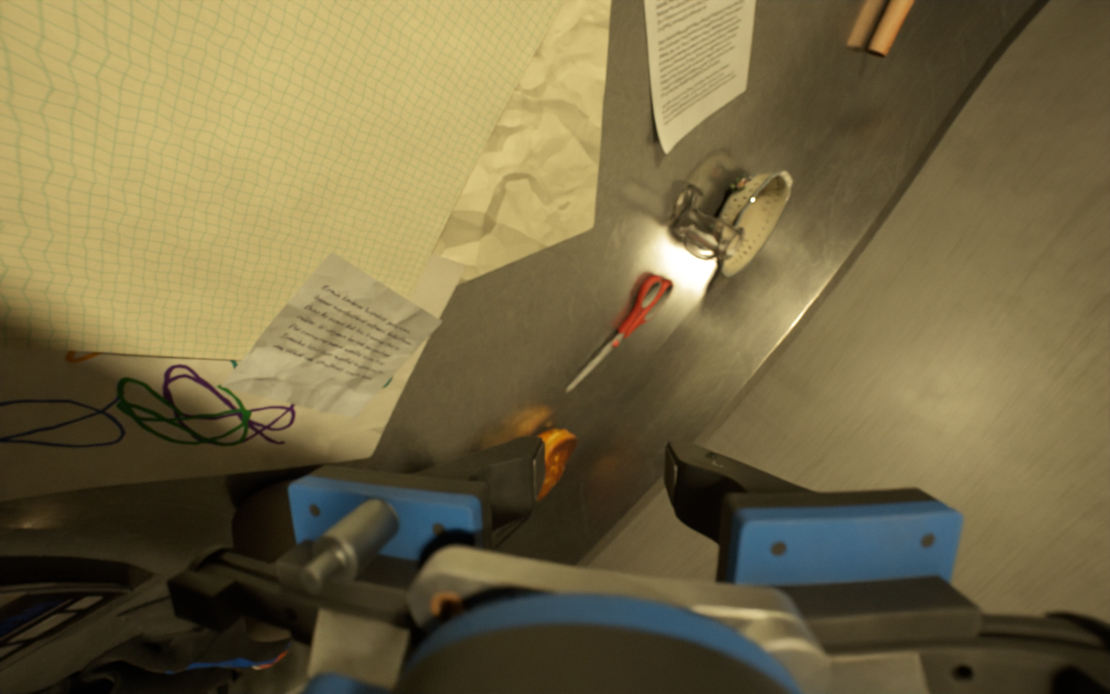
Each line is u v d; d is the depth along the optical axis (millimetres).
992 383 384
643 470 579
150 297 136
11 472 133
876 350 471
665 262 443
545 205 264
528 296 315
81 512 162
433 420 334
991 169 431
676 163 335
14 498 139
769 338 531
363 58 141
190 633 263
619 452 609
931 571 50
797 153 514
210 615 53
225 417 194
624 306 443
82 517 163
